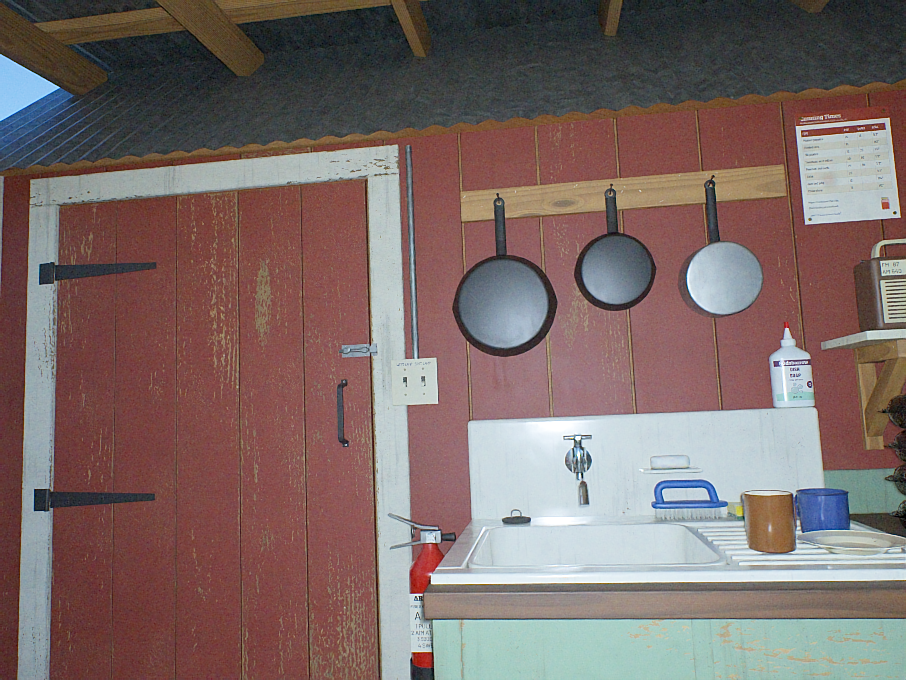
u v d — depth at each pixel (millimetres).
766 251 1657
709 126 1706
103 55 2508
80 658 1776
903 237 1618
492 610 1004
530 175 1757
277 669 1703
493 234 1754
